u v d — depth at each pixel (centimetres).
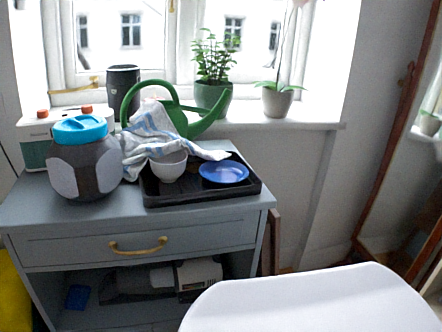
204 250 67.6
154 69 112.2
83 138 50.7
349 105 105.1
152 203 57.7
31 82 80.5
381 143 120.0
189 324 48.2
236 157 79.0
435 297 80.7
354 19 90.2
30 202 56.0
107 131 56.3
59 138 50.0
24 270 56.1
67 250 56.2
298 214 134.3
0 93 68.3
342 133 110.7
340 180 123.2
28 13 73.0
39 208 54.6
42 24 87.2
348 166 120.5
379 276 58.5
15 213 52.1
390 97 109.0
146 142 69.2
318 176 124.5
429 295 81.6
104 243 58.0
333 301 53.9
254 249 72.4
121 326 74.0
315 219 130.7
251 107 114.0
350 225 141.6
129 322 75.4
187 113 101.0
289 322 49.6
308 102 126.6
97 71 105.8
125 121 75.6
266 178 118.3
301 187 126.4
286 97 97.5
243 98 125.1
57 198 58.4
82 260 58.9
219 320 49.4
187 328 47.4
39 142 63.7
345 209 133.9
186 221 61.5
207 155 72.3
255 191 65.1
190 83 115.4
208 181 66.2
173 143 62.3
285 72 127.1
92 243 57.2
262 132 107.3
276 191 123.3
